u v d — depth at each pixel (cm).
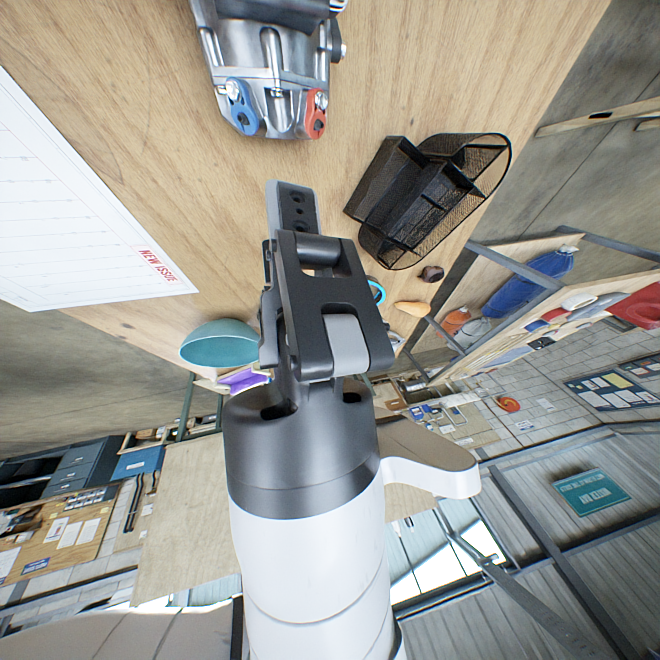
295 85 16.1
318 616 6.8
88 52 17.6
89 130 21.3
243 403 8.6
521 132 30.7
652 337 291.9
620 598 250.7
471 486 8.5
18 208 25.1
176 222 30.5
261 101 16.3
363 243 41.5
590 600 239.5
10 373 150.0
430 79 23.7
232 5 12.1
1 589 261.2
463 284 155.5
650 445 342.9
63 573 269.1
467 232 45.5
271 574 6.8
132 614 10.8
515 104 27.6
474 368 193.2
